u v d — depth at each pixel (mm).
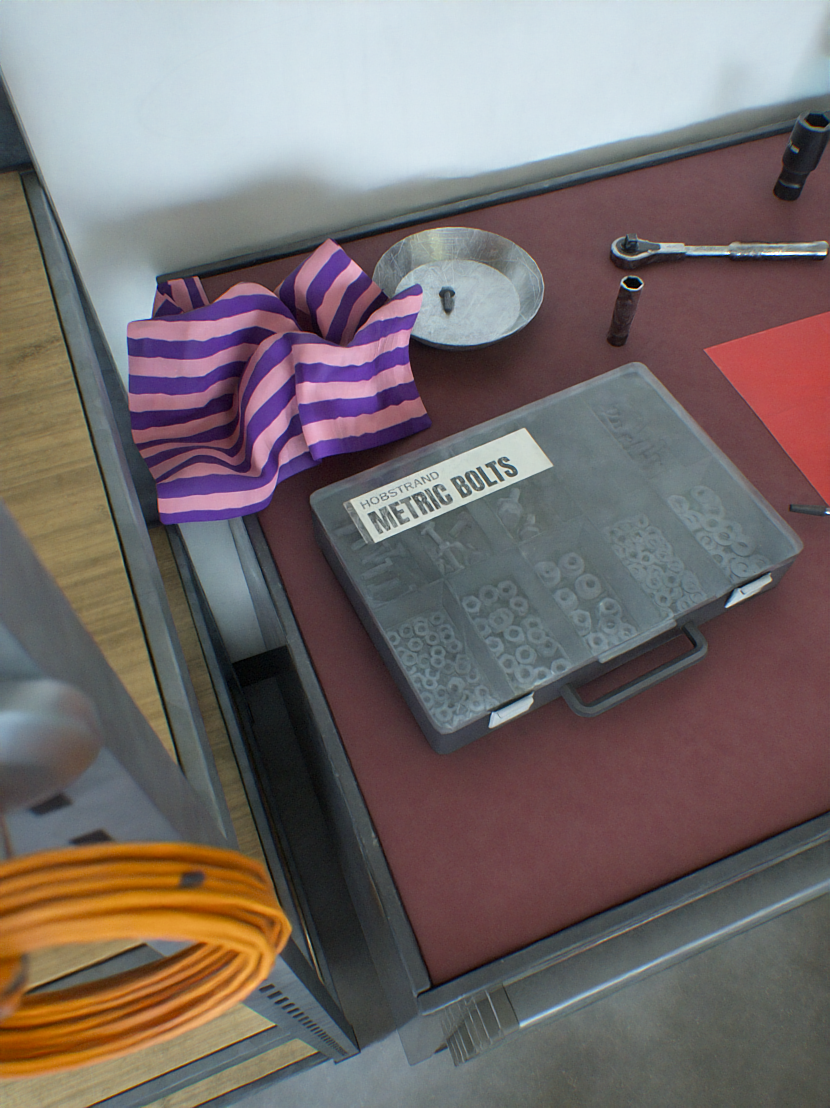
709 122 960
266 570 641
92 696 191
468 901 529
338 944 1403
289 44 722
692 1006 1364
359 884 772
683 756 578
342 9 715
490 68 808
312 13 709
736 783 569
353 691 599
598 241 845
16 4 627
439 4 742
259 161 796
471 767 572
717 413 734
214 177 792
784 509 683
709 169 907
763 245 821
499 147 882
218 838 349
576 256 834
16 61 656
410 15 740
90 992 248
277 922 222
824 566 656
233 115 752
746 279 820
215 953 242
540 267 825
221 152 775
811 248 822
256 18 696
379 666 609
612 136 925
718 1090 1306
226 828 424
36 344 572
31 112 689
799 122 821
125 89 702
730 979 1385
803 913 1438
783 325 788
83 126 712
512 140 881
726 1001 1368
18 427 535
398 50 761
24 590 160
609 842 548
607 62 850
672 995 1372
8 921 138
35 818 201
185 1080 773
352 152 824
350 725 586
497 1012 556
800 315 796
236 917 189
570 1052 1329
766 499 688
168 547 1058
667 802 562
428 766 572
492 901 529
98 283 834
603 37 827
